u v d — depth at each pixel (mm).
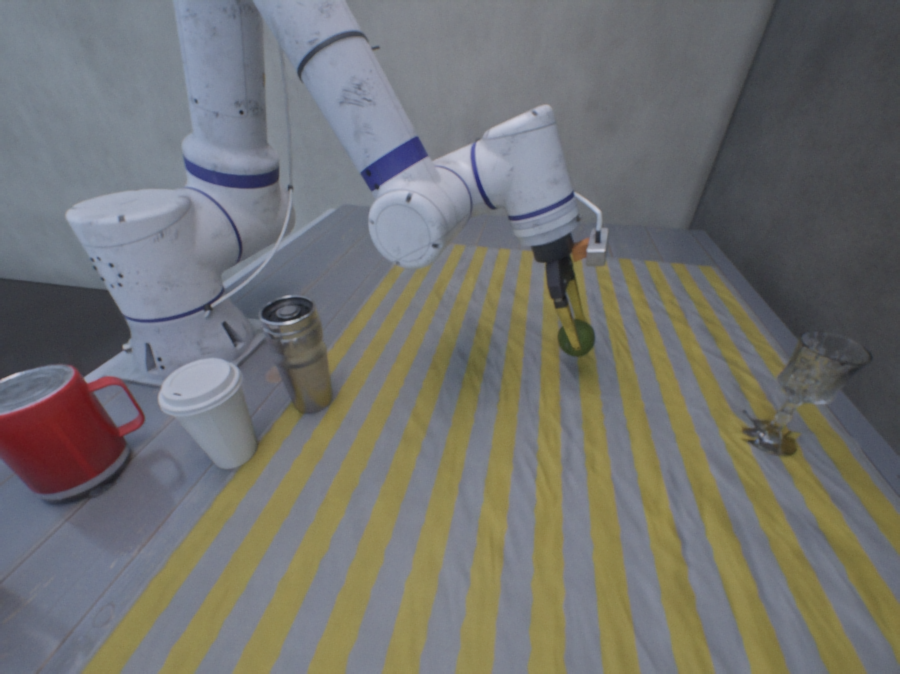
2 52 1723
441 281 1006
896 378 689
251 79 621
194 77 599
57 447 474
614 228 1311
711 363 740
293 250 1167
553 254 582
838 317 821
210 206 677
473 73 1426
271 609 414
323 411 641
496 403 655
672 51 1288
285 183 1814
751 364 737
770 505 509
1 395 465
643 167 1494
